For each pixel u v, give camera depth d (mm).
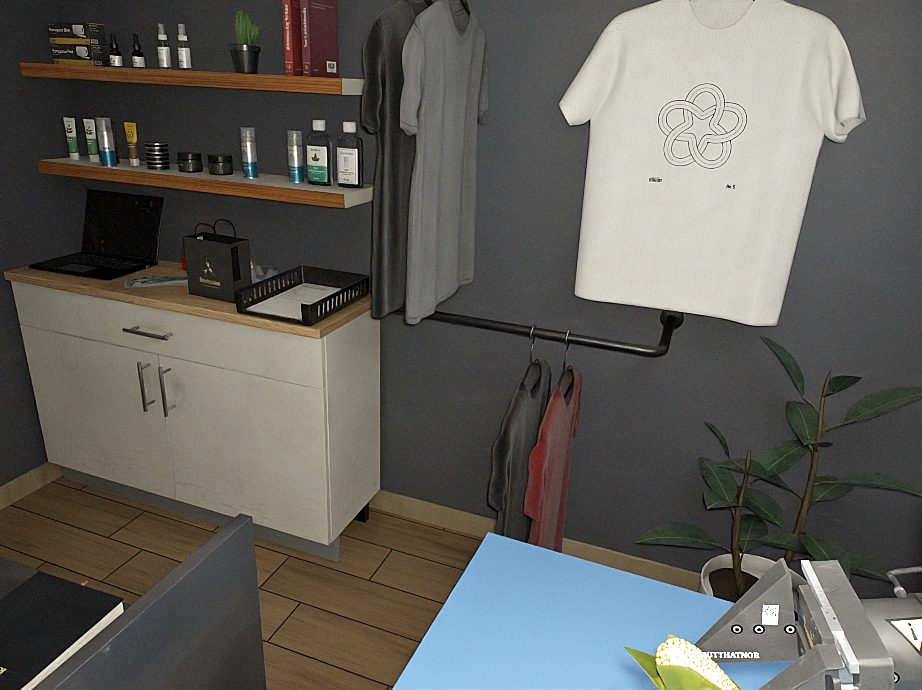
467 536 2336
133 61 2067
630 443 2030
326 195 1882
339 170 1948
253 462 2097
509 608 965
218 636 781
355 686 1739
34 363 2315
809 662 399
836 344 1736
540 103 1801
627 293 1686
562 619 950
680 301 1652
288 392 1954
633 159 1579
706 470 1785
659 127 1539
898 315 1664
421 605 2018
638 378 1955
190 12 2081
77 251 2480
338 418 2019
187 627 725
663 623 952
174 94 2199
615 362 1963
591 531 2180
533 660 880
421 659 873
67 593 934
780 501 1924
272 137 2122
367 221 2100
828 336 1736
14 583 980
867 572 1601
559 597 991
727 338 1828
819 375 1775
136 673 662
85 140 2393
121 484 2441
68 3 2229
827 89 1405
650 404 1968
